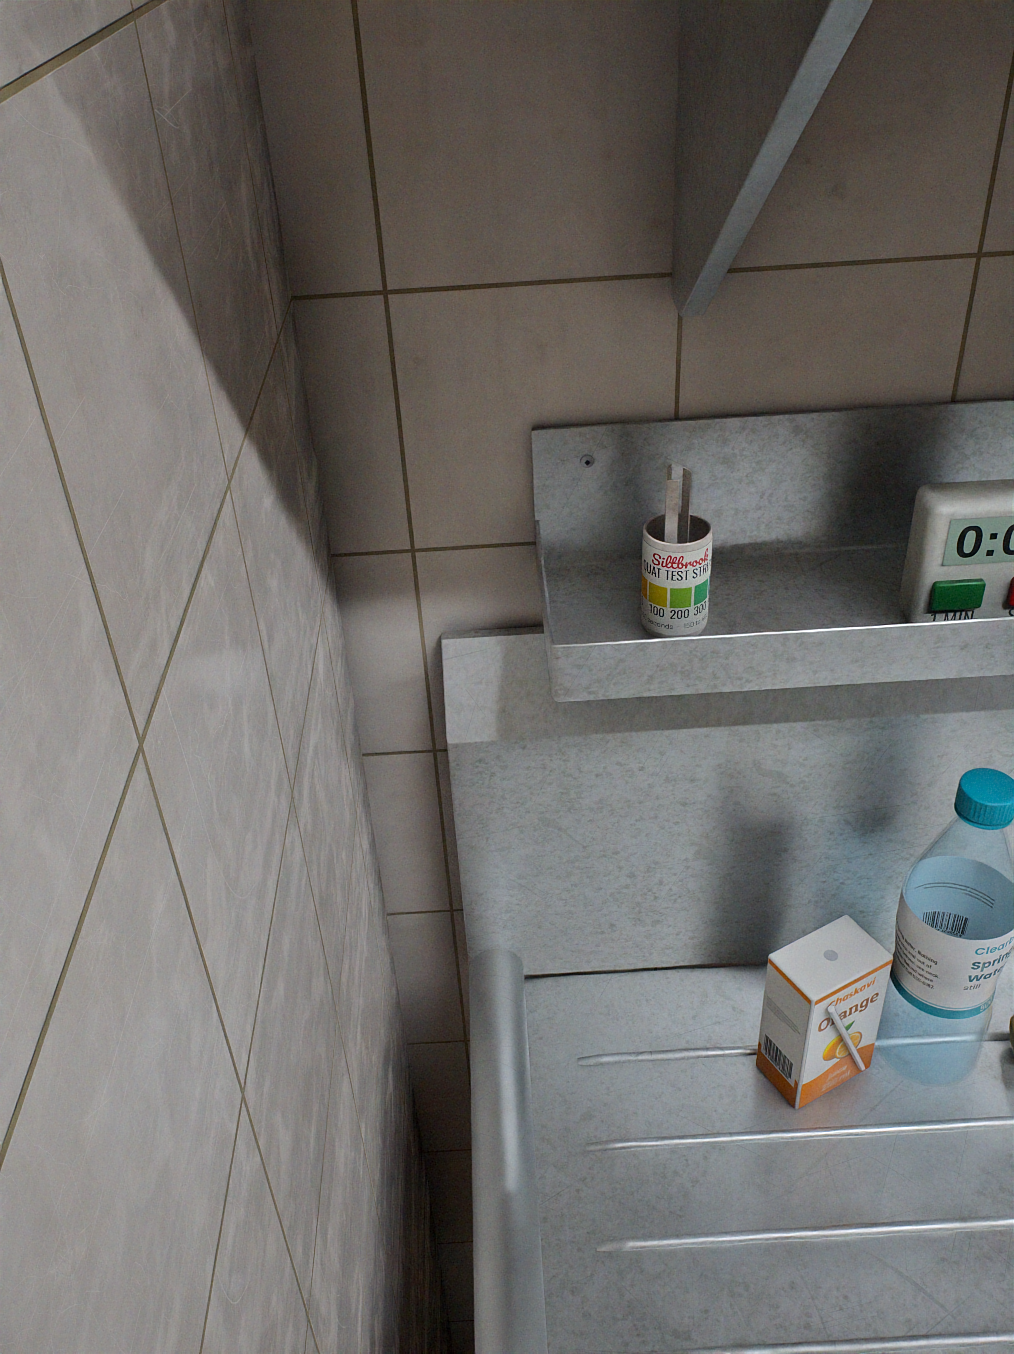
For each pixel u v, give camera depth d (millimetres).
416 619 723
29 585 244
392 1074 846
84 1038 260
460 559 699
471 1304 1205
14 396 243
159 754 328
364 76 549
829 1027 703
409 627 726
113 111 322
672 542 603
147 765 317
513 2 533
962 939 665
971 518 581
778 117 378
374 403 641
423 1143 1040
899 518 686
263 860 456
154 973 312
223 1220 365
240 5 516
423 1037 955
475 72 549
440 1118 1020
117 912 286
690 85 519
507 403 644
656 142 569
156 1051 309
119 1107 279
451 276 603
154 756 323
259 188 534
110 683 291
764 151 403
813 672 588
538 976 917
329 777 635
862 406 651
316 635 621
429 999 928
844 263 605
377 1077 761
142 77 353
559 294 610
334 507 677
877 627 573
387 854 836
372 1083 735
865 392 646
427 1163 1058
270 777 479
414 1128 982
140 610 319
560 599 667
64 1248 242
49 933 244
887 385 644
